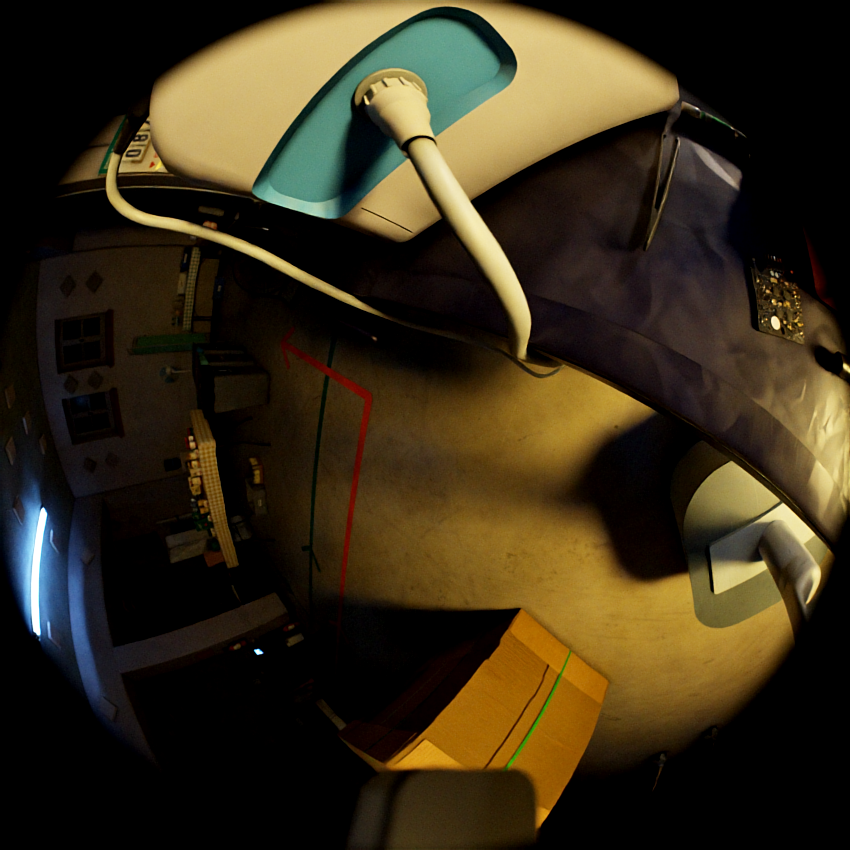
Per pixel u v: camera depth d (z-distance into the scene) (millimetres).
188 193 911
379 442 1377
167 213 2375
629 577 667
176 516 5038
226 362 2248
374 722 726
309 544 2267
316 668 3979
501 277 76
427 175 59
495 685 643
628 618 656
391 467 1347
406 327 1152
